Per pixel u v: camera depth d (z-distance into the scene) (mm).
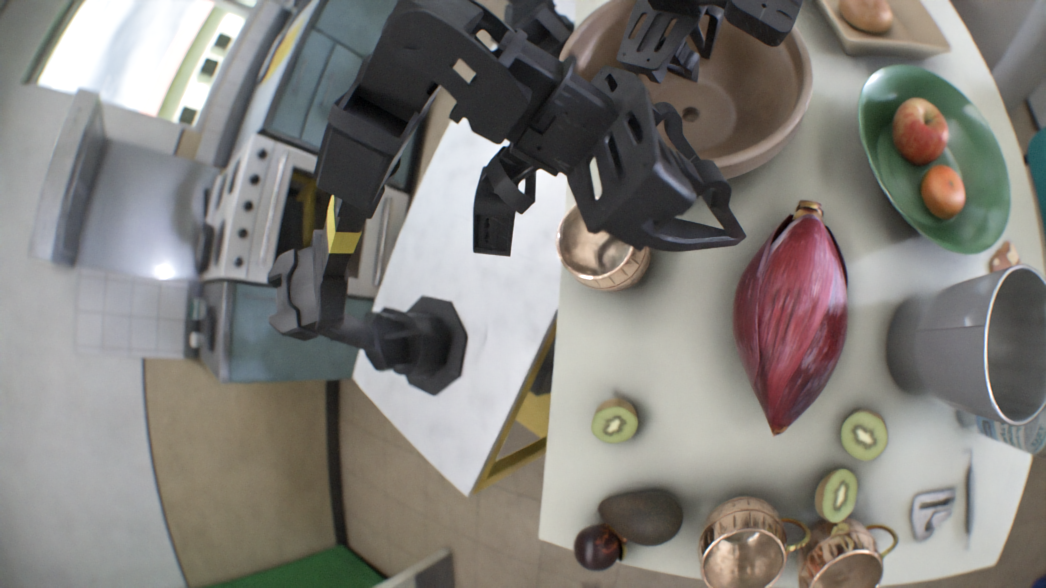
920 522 197
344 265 281
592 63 375
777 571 227
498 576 1315
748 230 358
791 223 287
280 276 323
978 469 162
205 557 1007
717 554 312
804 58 219
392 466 1677
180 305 1095
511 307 644
